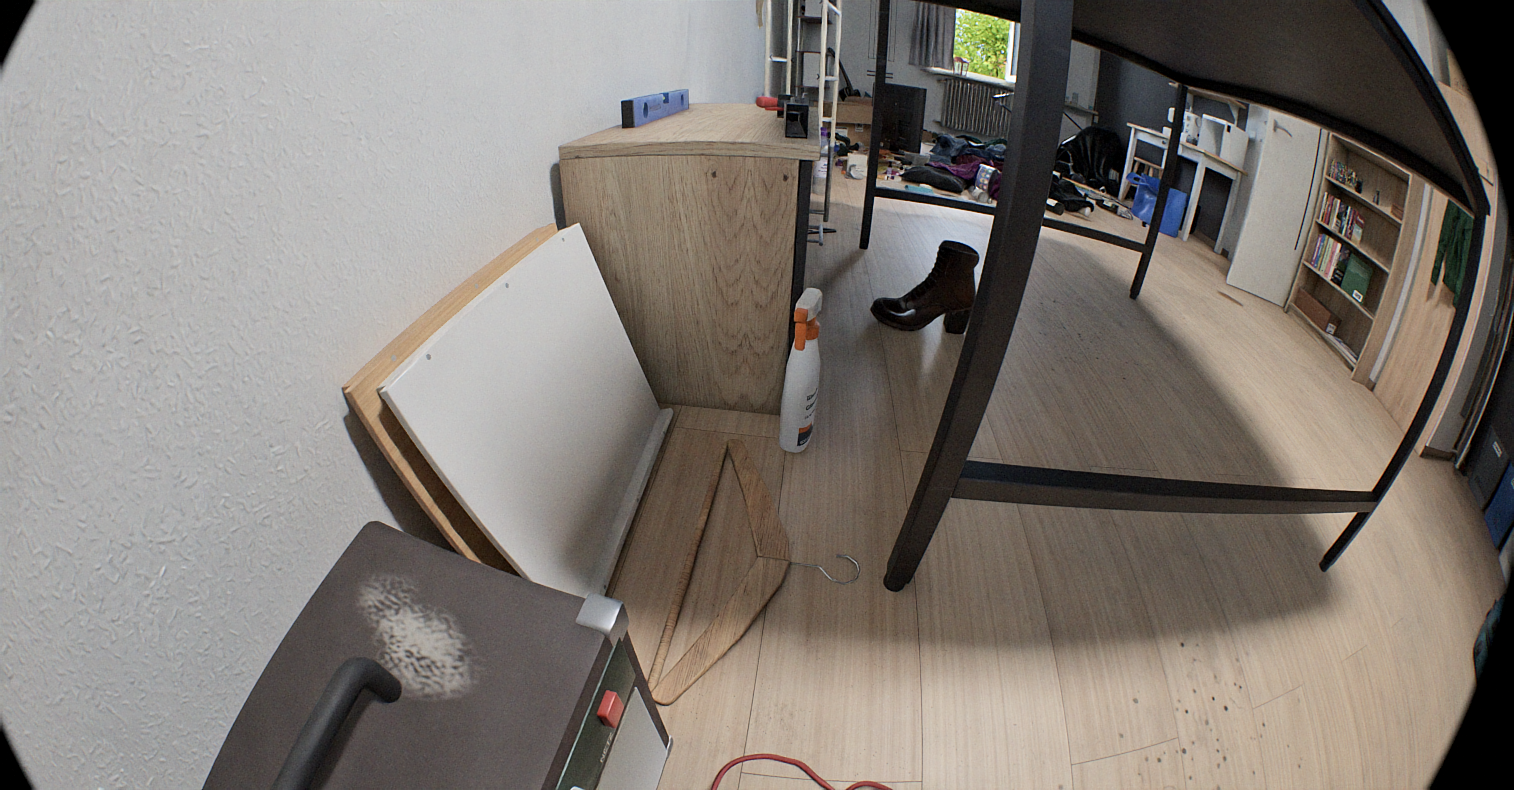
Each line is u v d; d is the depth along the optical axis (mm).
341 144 298
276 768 127
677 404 902
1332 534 497
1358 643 270
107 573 106
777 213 667
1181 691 394
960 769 394
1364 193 835
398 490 440
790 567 629
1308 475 658
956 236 1771
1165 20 520
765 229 684
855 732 446
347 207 326
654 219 699
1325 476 641
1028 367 1021
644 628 554
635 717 287
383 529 272
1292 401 924
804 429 774
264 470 268
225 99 167
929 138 4399
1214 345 1188
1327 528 516
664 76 1112
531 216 651
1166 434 822
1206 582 520
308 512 315
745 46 2280
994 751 404
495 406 482
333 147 290
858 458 793
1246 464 723
